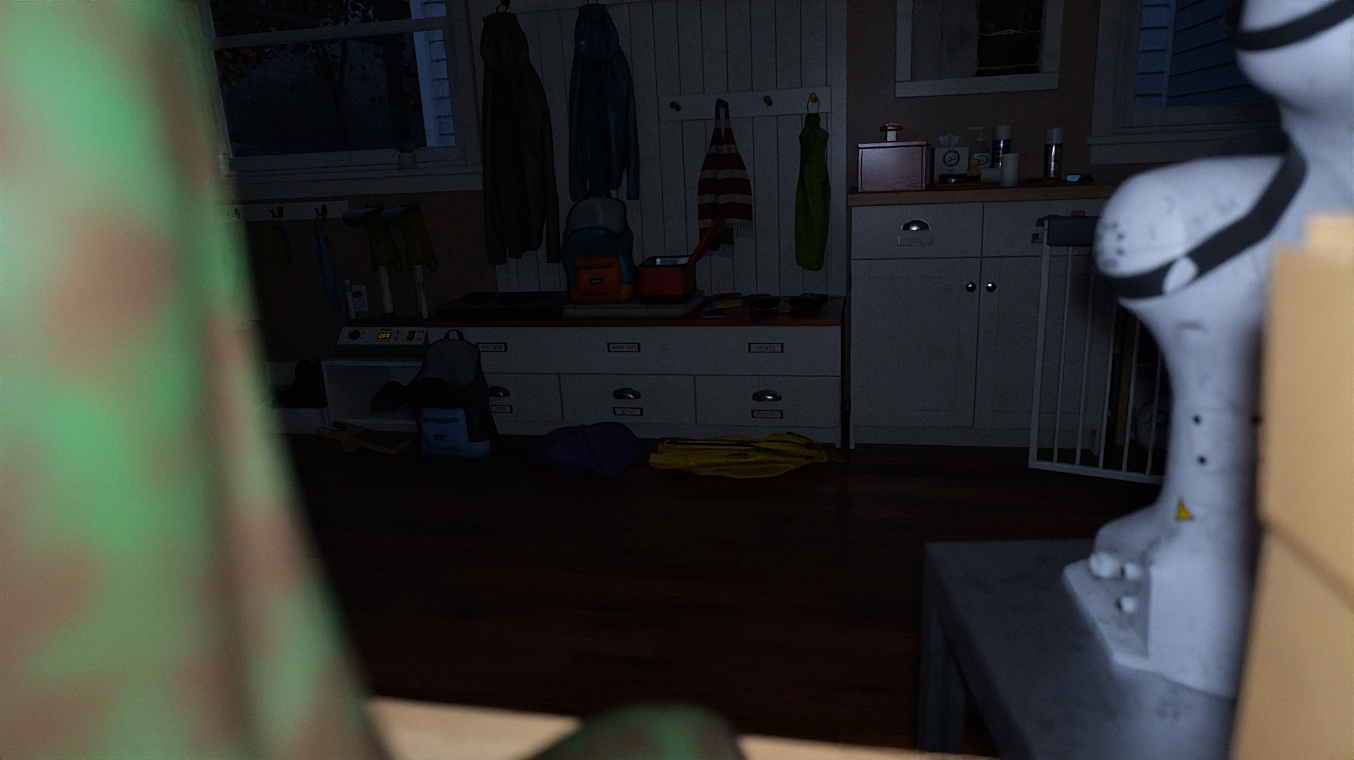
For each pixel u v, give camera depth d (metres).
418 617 1.942
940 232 2.623
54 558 0.112
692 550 2.207
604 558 2.186
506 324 2.997
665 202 3.236
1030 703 0.627
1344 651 0.216
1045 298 2.386
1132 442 2.825
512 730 0.371
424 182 3.419
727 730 0.291
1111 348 2.337
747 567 2.103
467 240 3.462
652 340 2.924
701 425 3.047
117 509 0.118
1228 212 0.533
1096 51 2.797
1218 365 0.577
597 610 1.936
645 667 1.711
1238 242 0.529
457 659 1.769
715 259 3.255
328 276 3.547
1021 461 2.706
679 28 3.054
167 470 0.125
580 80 3.044
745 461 2.648
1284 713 0.246
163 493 0.125
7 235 0.102
